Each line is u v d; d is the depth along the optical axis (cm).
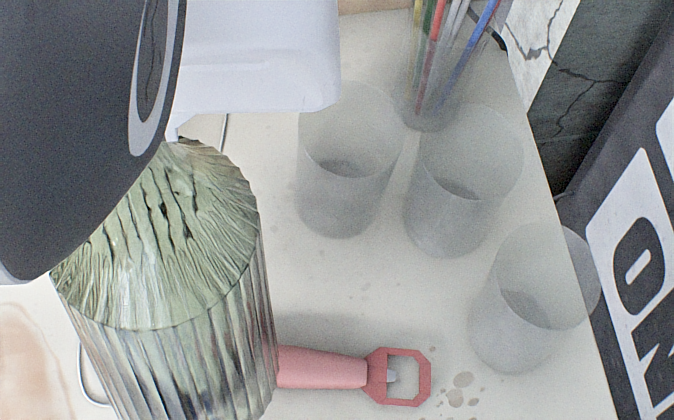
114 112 17.9
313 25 35.1
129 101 18.1
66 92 16.8
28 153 16.7
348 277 81.5
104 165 18.5
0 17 15.7
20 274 18.8
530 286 82.8
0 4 15.7
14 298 77.7
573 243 142.9
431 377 78.6
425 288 81.8
